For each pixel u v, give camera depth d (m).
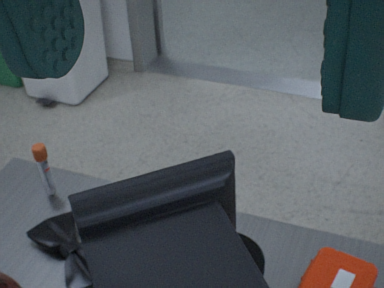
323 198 1.887
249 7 3.340
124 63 2.738
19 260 0.566
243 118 2.327
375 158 2.051
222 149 2.155
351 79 0.082
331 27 0.077
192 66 2.735
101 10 2.592
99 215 0.302
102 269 0.286
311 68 2.658
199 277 0.276
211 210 0.317
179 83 2.604
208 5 3.401
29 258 0.568
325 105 0.089
